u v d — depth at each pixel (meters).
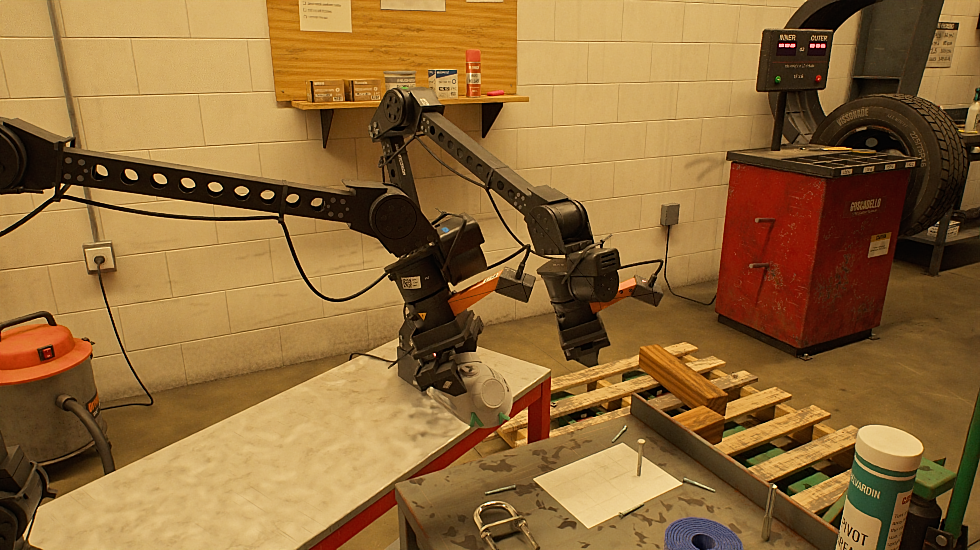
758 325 3.197
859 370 2.919
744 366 2.963
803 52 3.041
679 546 0.773
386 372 1.356
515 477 0.962
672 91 3.558
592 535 0.844
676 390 2.426
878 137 3.361
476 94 2.834
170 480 1.009
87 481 2.169
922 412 2.569
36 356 2.068
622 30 3.306
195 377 2.812
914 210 3.079
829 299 2.998
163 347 2.717
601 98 3.362
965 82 4.766
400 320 3.188
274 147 2.698
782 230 2.991
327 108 2.519
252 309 2.843
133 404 2.649
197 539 0.884
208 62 2.502
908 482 0.619
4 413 2.051
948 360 3.010
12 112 2.267
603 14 3.230
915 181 3.057
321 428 1.151
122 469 1.036
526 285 0.767
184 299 2.702
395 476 1.017
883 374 2.880
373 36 2.742
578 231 0.968
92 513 0.935
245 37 2.536
